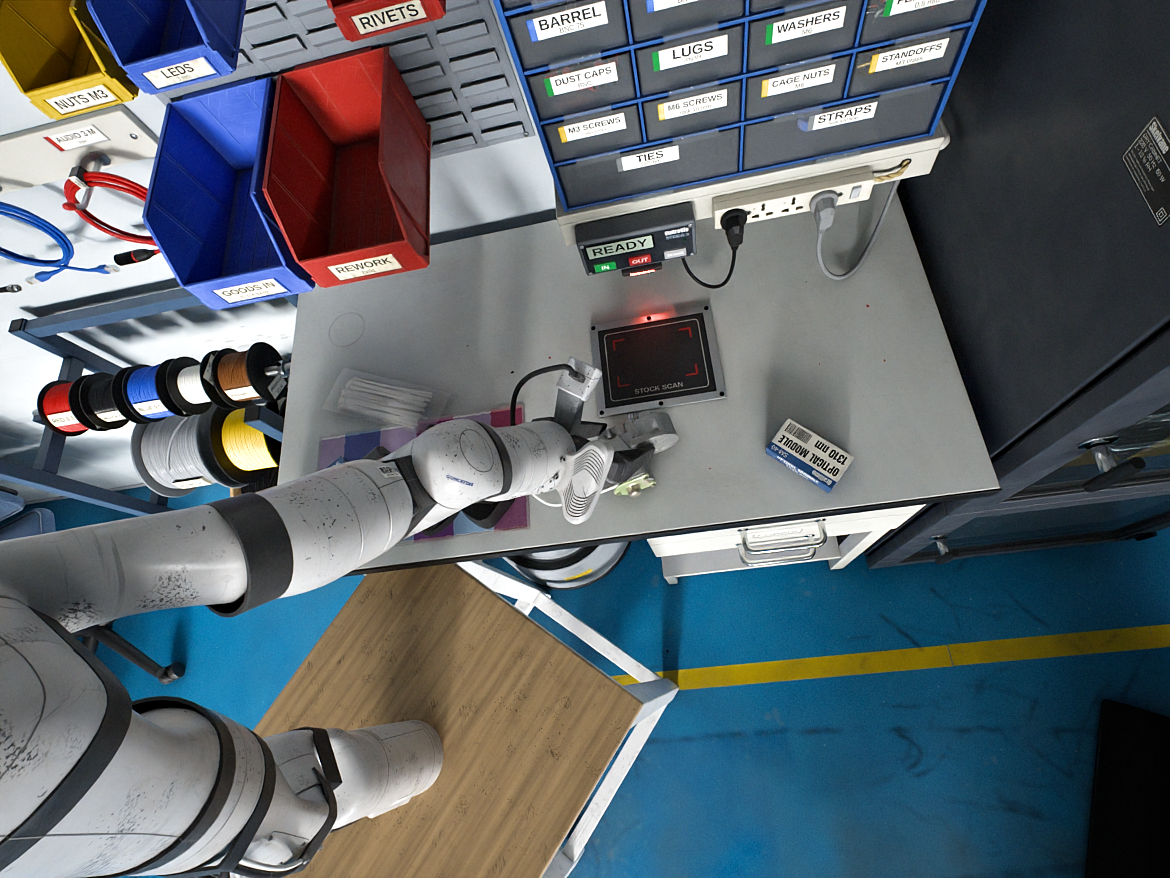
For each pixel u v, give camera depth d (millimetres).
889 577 1563
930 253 892
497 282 1011
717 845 1432
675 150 733
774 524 889
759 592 1611
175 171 788
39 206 953
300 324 1060
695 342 898
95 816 261
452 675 863
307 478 390
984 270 751
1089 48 527
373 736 706
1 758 203
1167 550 1467
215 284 774
